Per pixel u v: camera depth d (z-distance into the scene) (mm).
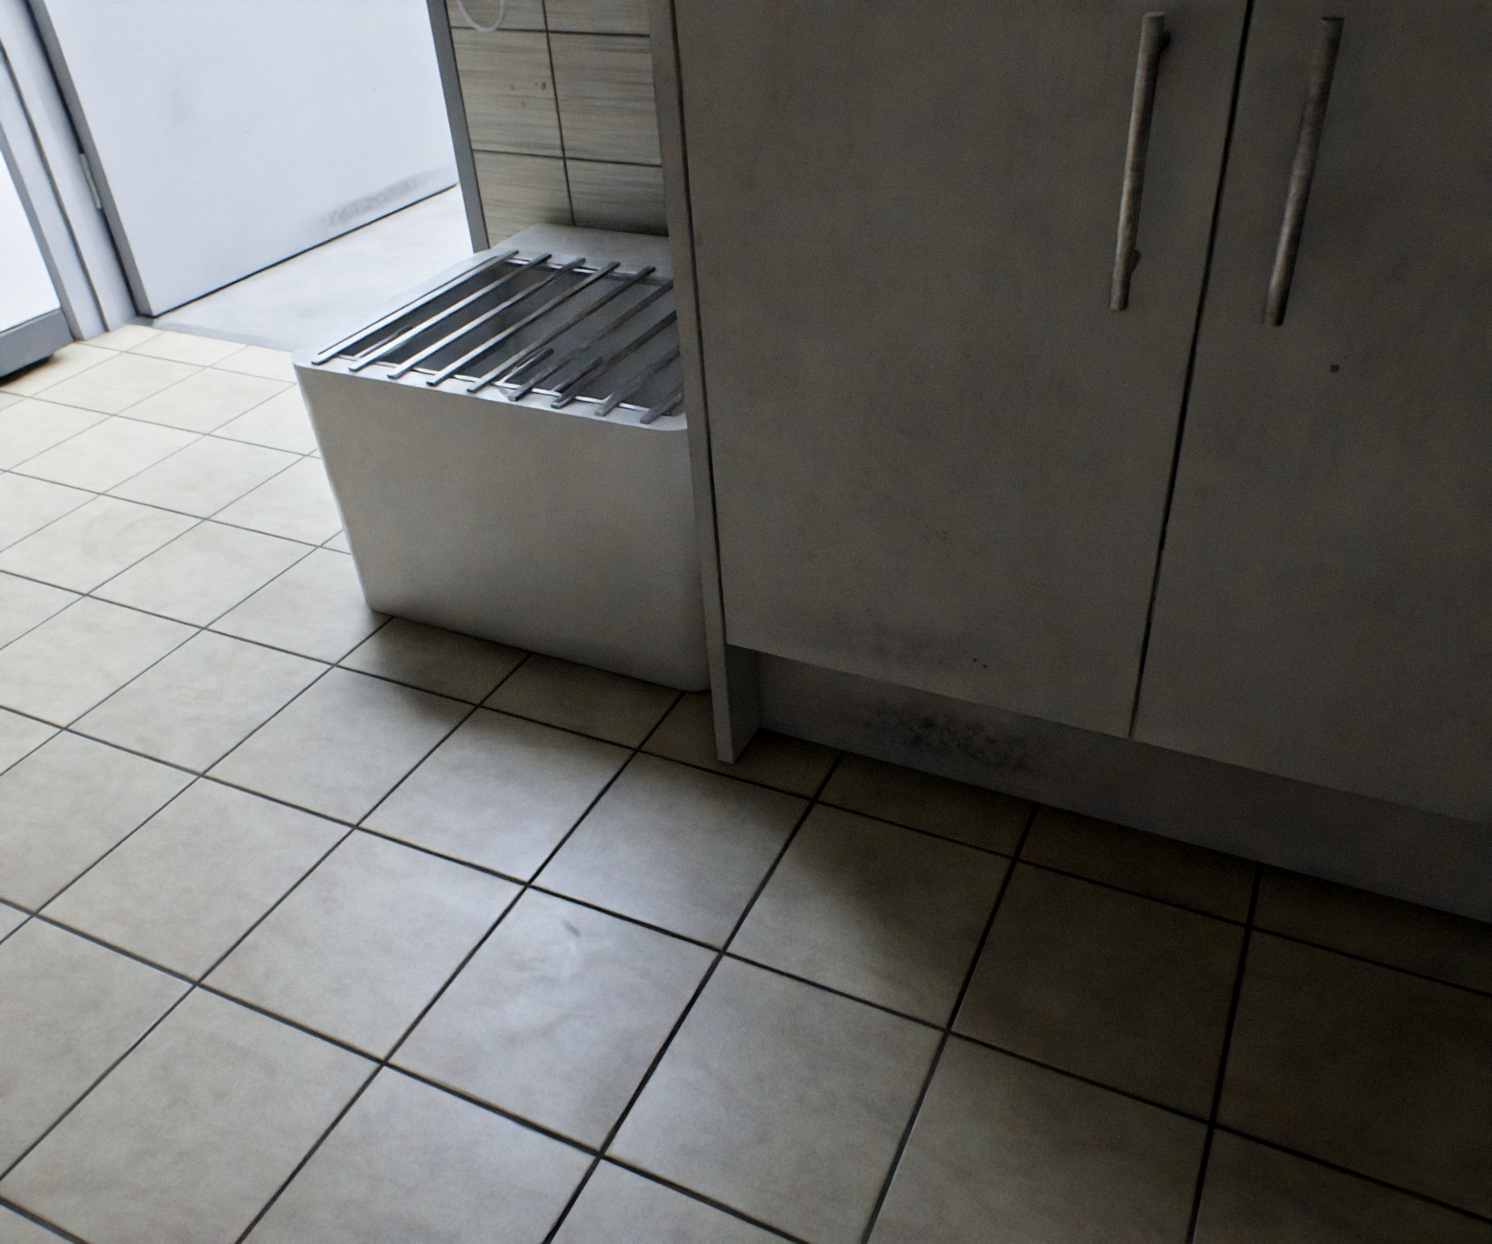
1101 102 774
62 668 1445
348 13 2598
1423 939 1038
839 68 831
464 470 1304
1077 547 948
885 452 975
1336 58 677
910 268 885
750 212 915
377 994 1040
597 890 1122
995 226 843
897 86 822
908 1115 926
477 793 1236
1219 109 749
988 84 797
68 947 1099
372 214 2778
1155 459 884
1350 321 781
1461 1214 849
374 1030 1011
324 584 1568
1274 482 857
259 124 2463
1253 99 739
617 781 1240
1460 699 885
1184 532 905
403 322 1461
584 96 1587
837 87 839
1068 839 1147
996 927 1067
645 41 1513
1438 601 854
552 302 1429
